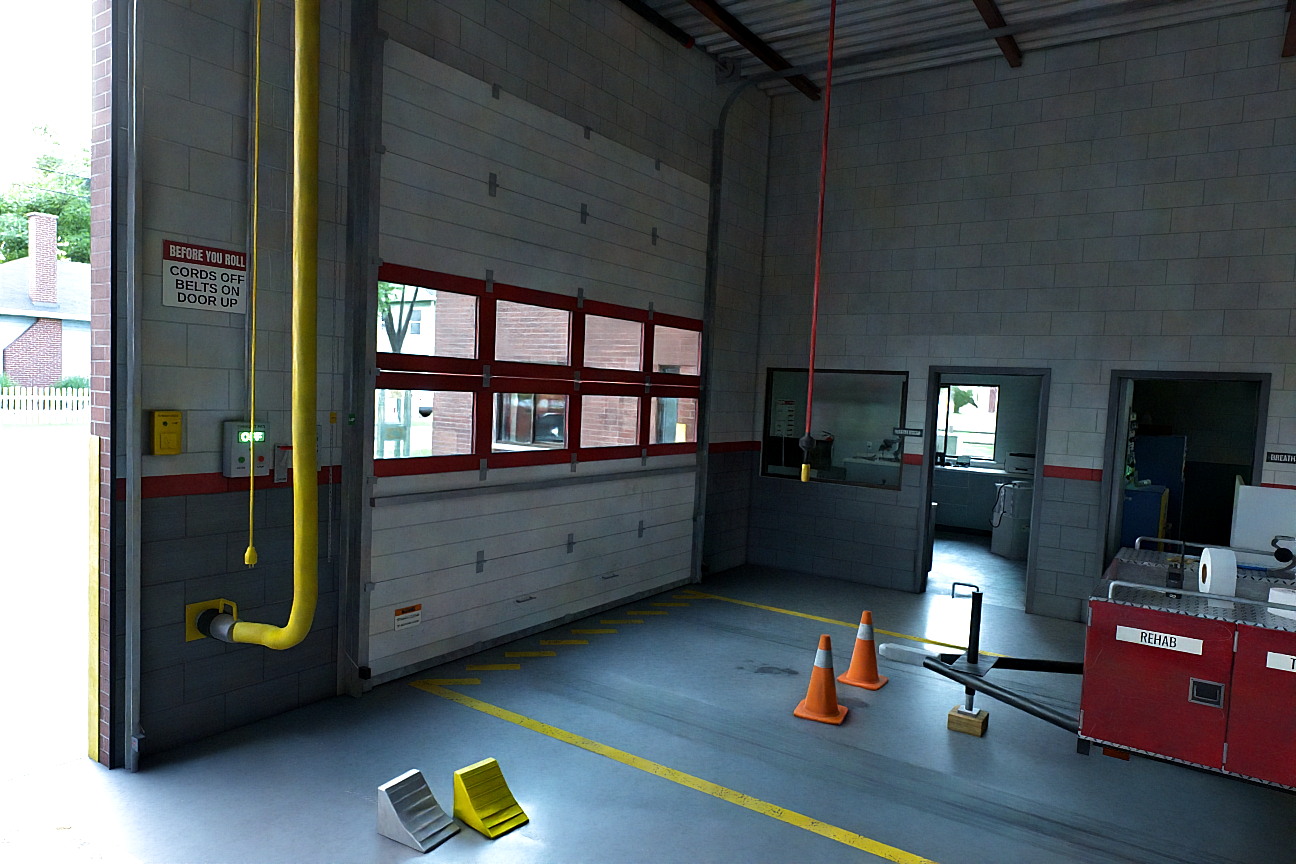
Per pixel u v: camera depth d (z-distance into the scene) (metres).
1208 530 10.310
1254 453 6.349
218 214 3.940
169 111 3.725
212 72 3.867
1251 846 3.512
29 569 7.180
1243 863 3.376
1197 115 6.468
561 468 6.097
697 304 7.508
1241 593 4.199
